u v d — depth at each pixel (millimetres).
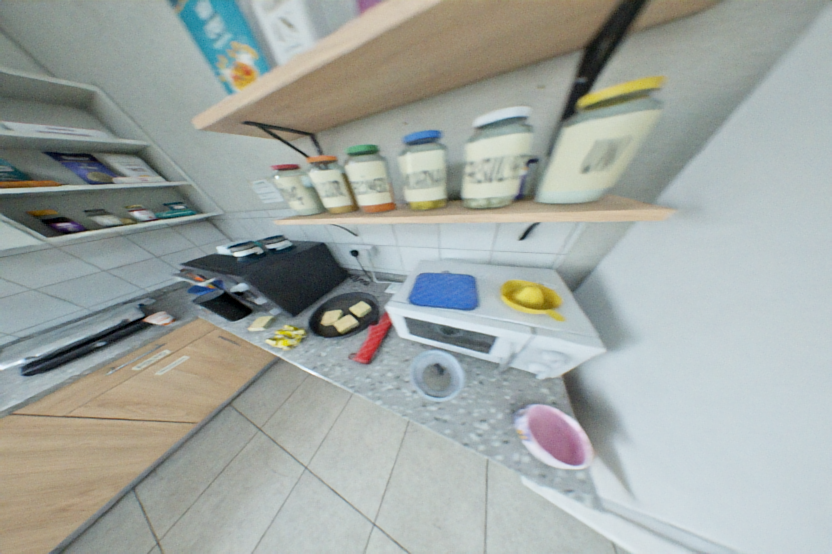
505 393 423
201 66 514
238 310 772
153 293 1079
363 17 201
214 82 535
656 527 258
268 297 637
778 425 173
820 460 151
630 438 309
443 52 252
